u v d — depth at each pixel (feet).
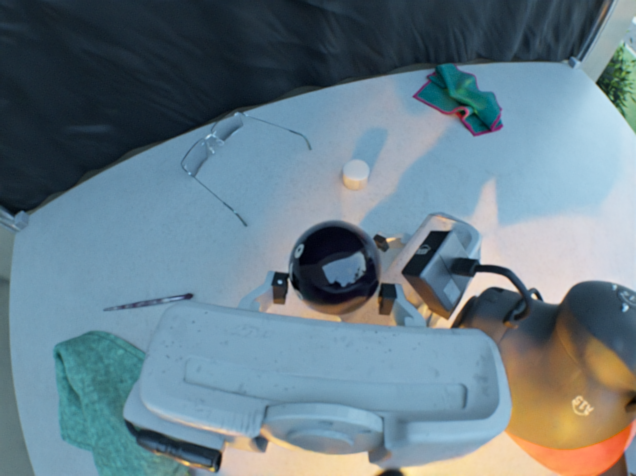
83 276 1.292
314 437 0.371
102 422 0.926
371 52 1.506
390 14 1.274
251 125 1.563
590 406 0.357
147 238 1.345
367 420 0.353
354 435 0.374
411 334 0.510
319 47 1.379
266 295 0.634
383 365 0.457
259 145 1.502
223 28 1.115
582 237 1.182
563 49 1.638
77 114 1.169
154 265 1.288
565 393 0.414
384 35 1.398
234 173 1.445
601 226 1.193
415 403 0.406
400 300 0.622
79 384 0.912
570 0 1.152
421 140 1.452
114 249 1.337
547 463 0.441
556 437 0.404
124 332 1.171
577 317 0.440
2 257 1.953
